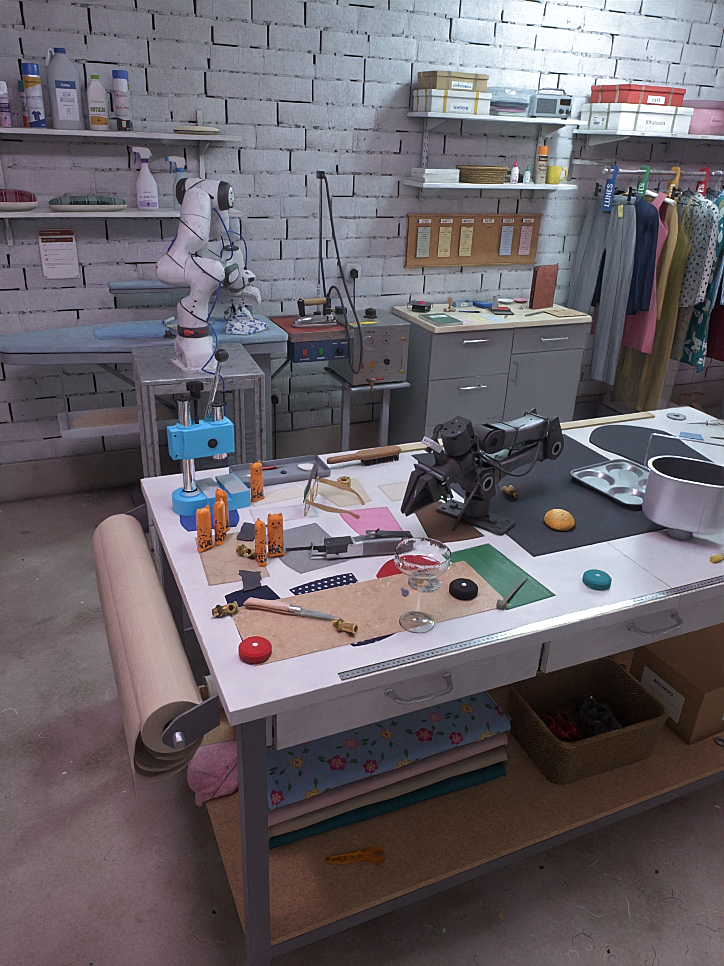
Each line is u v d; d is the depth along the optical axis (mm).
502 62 3878
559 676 2203
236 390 3192
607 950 1800
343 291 4041
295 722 1363
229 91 3417
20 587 3085
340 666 1332
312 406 4252
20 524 3560
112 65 3195
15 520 3593
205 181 2775
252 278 3274
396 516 1860
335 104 3628
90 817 2084
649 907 1907
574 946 1807
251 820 1396
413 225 4032
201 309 2765
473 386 4045
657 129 4010
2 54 3027
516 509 1919
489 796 1958
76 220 3382
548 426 1860
